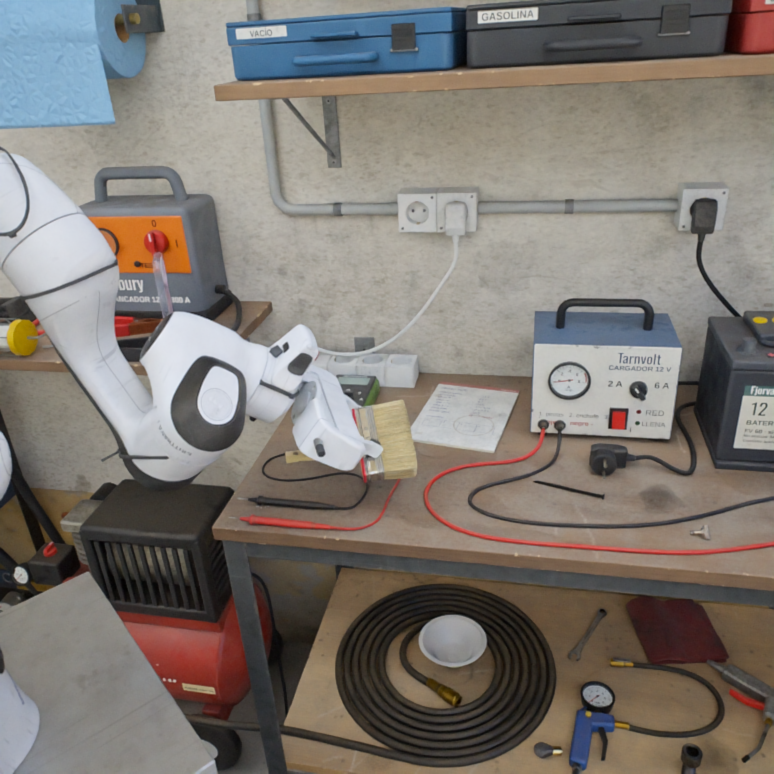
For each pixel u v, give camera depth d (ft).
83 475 5.540
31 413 5.362
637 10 2.685
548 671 4.375
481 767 3.866
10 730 2.404
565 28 2.762
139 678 2.720
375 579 5.239
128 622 4.738
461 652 4.556
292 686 5.487
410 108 3.823
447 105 3.778
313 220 4.219
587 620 4.761
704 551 2.838
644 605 4.696
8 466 2.131
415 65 2.941
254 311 4.365
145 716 2.565
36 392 5.259
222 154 4.152
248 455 5.115
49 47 3.527
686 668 4.366
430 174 3.958
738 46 2.720
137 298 4.194
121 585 4.537
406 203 3.901
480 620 4.782
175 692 4.710
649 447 3.568
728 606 4.797
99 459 5.430
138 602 4.589
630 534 2.982
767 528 2.964
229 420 2.576
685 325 4.044
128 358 3.771
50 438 5.437
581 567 2.876
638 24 2.704
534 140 3.767
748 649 4.467
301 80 2.933
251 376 2.789
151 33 3.925
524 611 4.867
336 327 4.507
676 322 4.047
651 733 3.960
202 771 2.368
